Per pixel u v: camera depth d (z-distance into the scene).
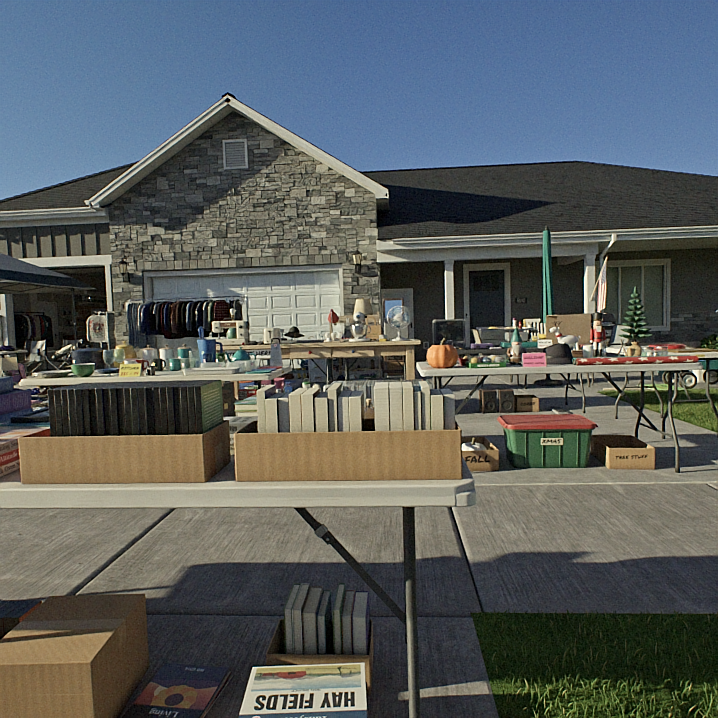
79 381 3.737
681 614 1.853
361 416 1.095
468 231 12.140
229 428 1.327
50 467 1.109
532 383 8.825
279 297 13.444
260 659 1.691
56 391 1.119
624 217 12.379
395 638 1.783
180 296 13.612
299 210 12.927
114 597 1.633
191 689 1.525
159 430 1.114
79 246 13.466
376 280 12.901
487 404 6.083
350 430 1.094
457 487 1.024
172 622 1.921
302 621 1.527
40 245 13.558
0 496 1.089
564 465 3.752
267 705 1.272
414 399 1.083
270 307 13.469
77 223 13.425
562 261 13.871
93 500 1.075
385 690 1.530
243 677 1.606
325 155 12.366
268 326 13.511
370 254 12.861
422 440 1.056
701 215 12.177
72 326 17.045
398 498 1.032
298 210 12.929
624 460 3.673
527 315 14.436
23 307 15.178
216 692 1.523
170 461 1.090
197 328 12.354
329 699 1.286
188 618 1.945
